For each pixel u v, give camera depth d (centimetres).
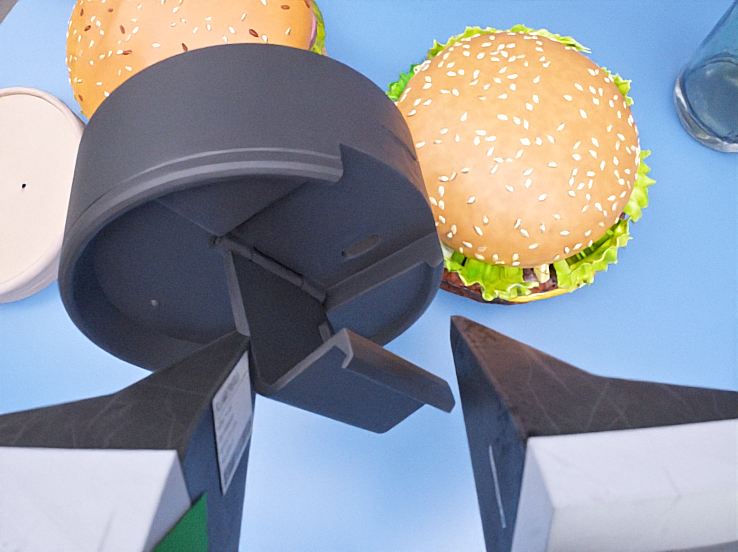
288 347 13.0
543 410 7.8
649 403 7.8
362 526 24.5
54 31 31.1
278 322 13.5
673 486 6.0
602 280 25.9
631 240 26.2
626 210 21.9
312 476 25.1
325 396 11.6
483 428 9.6
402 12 29.5
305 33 21.7
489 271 21.6
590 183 19.5
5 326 27.6
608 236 21.5
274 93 12.5
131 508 6.1
